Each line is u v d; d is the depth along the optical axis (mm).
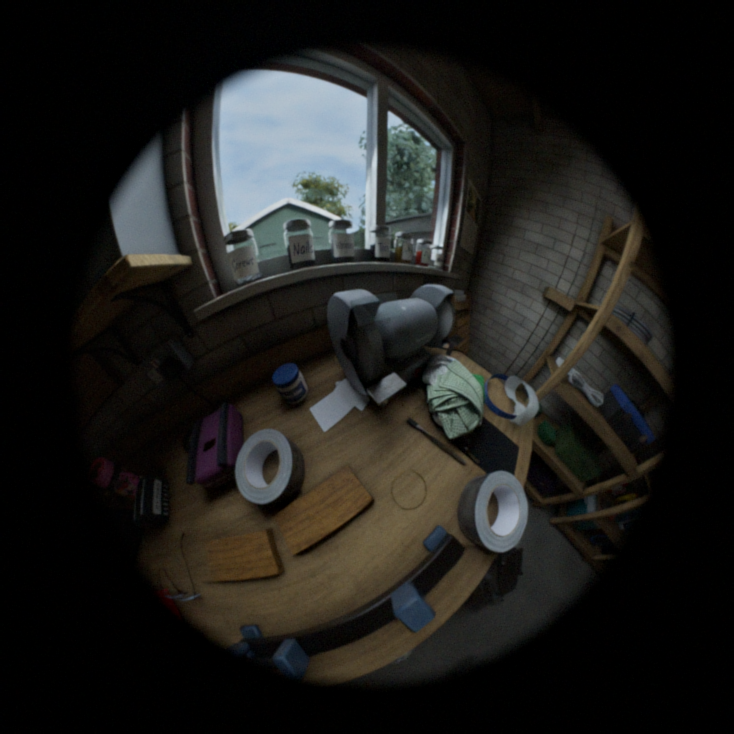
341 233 240
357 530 120
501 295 693
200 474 83
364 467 196
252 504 116
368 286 413
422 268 438
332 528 111
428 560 71
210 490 98
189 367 150
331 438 233
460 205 366
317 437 232
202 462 98
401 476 184
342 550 96
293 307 309
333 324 243
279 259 251
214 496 94
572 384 253
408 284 512
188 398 166
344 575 67
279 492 118
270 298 256
